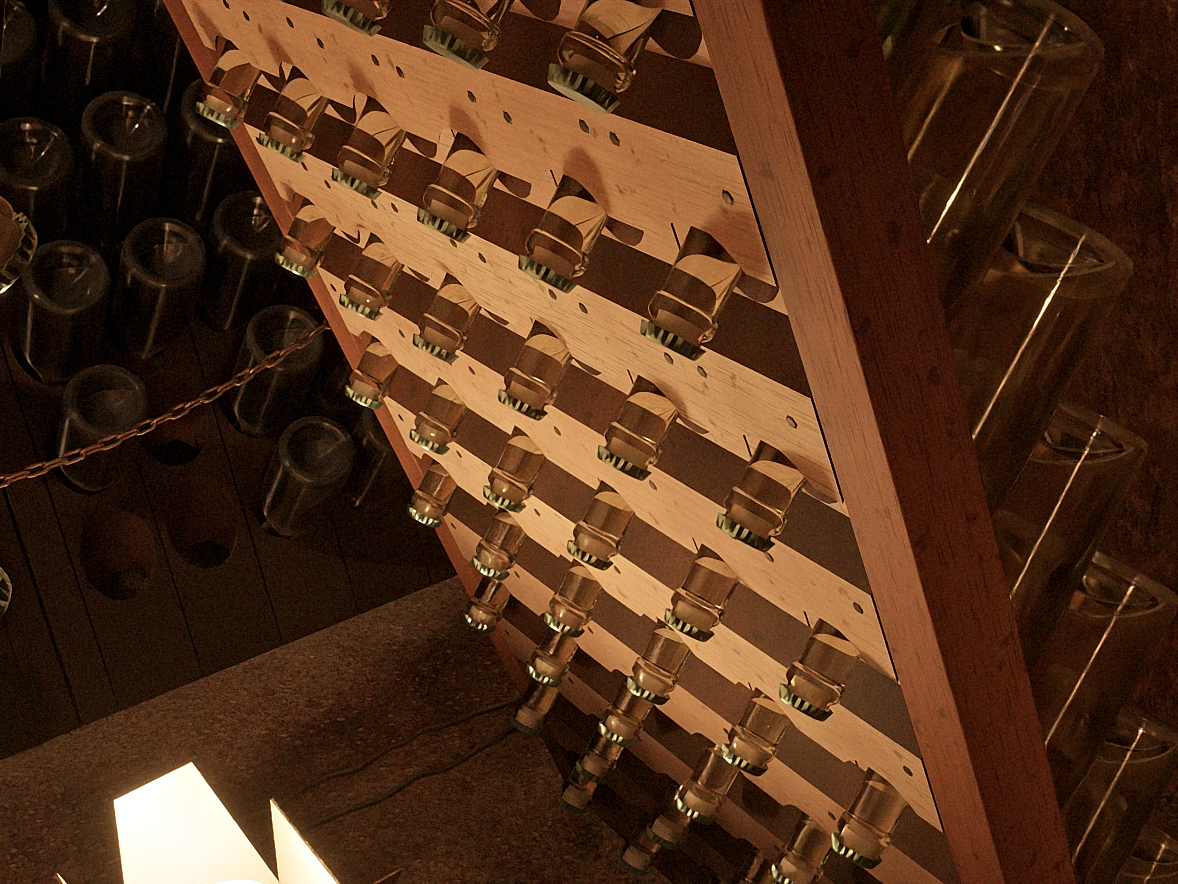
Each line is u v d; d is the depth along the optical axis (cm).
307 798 175.9
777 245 69.0
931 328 71.1
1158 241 147.5
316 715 188.9
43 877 167.8
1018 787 88.5
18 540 184.7
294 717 188.9
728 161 68.1
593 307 89.1
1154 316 150.7
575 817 170.2
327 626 204.7
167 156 191.1
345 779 178.3
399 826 170.9
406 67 90.0
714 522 93.8
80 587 188.9
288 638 202.2
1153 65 142.0
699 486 93.0
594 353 93.0
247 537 198.5
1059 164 154.4
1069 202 154.8
